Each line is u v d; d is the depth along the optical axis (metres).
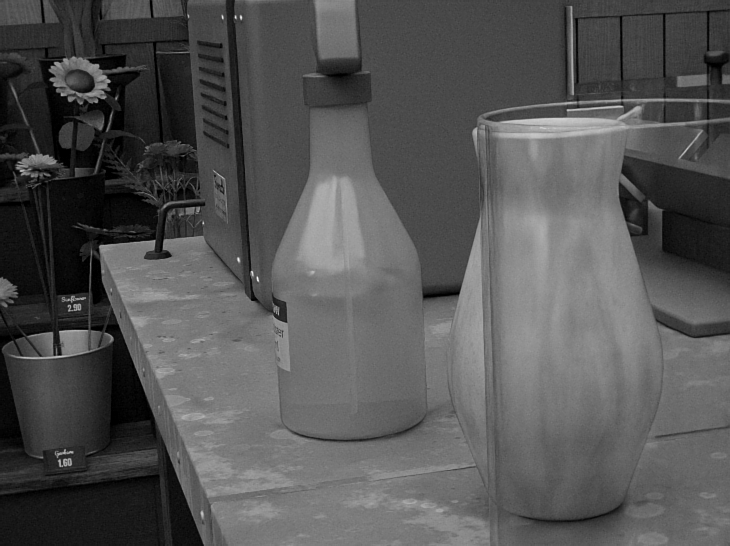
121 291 1.180
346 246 0.737
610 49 3.723
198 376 0.900
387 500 0.664
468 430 0.632
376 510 0.652
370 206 0.748
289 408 0.768
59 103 3.161
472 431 0.628
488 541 0.609
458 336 0.626
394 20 1.044
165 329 1.035
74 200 2.916
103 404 2.745
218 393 0.859
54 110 3.181
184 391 0.867
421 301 0.769
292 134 1.039
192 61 1.322
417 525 0.631
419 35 1.051
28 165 2.654
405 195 1.071
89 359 2.686
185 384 0.883
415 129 1.064
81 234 2.943
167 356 0.955
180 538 1.402
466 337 0.619
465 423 0.631
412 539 0.615
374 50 1.044
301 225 0.751
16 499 2.631
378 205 0.751
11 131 3.360
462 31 1.059
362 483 0.689
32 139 3.026
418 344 0.766
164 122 3.452
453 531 0.622
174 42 3.422
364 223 0.742
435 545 0.607
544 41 1.078
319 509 0.657
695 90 3.811
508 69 1.074
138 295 1.161
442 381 0.861
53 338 2.748
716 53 1.190
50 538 2.662
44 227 2.941
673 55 3.775
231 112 1.124
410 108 1.059
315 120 0.748
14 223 3.123
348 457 0.728
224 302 1.117
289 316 0.752
